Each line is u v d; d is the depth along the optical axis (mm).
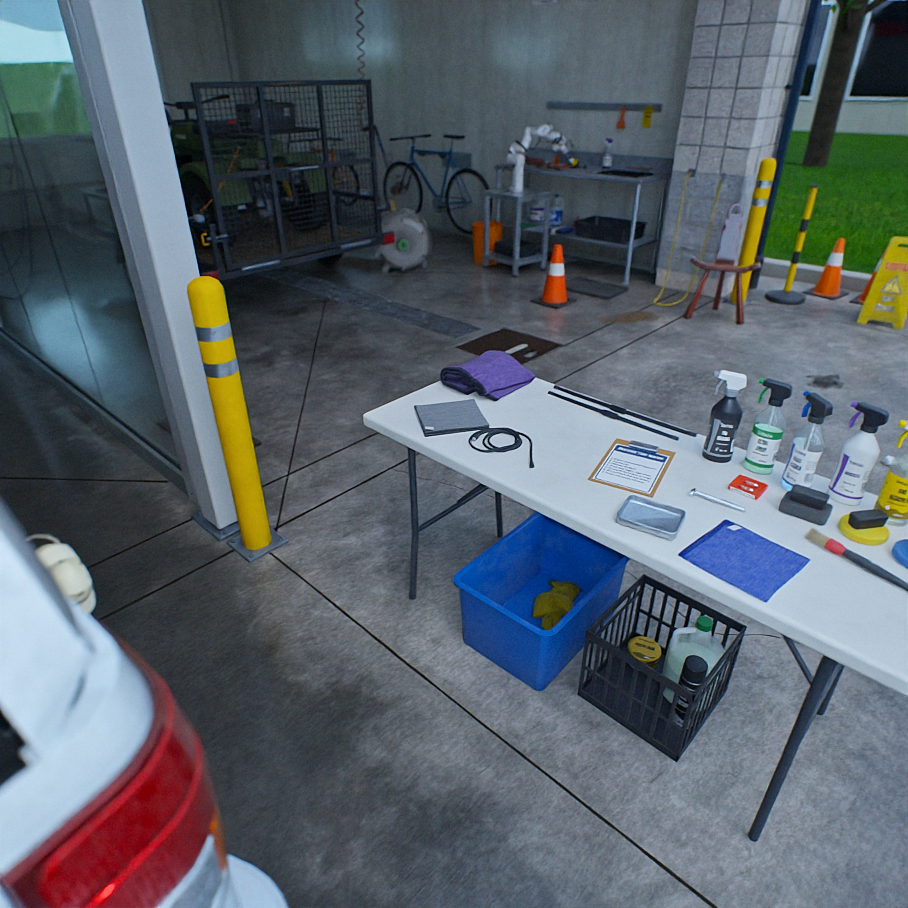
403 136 7036
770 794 1511
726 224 4864
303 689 2007
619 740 1843
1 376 4147
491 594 2226
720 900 1486
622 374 4072
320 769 1775
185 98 9139
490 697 1974
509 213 7080
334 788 1727
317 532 2696
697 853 1576
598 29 5669
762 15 4469
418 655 2119
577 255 6675
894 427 3435
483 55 6565
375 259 6678
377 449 3288
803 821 1641
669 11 5223
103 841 534
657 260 6095
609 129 5940
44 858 495
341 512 2818
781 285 5719
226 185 4790
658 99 5540
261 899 859
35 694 488
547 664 1925
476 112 6883
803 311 5097
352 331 4813
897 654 1166
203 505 2707
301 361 4312
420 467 3133
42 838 498
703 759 1790
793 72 4913
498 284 5839
